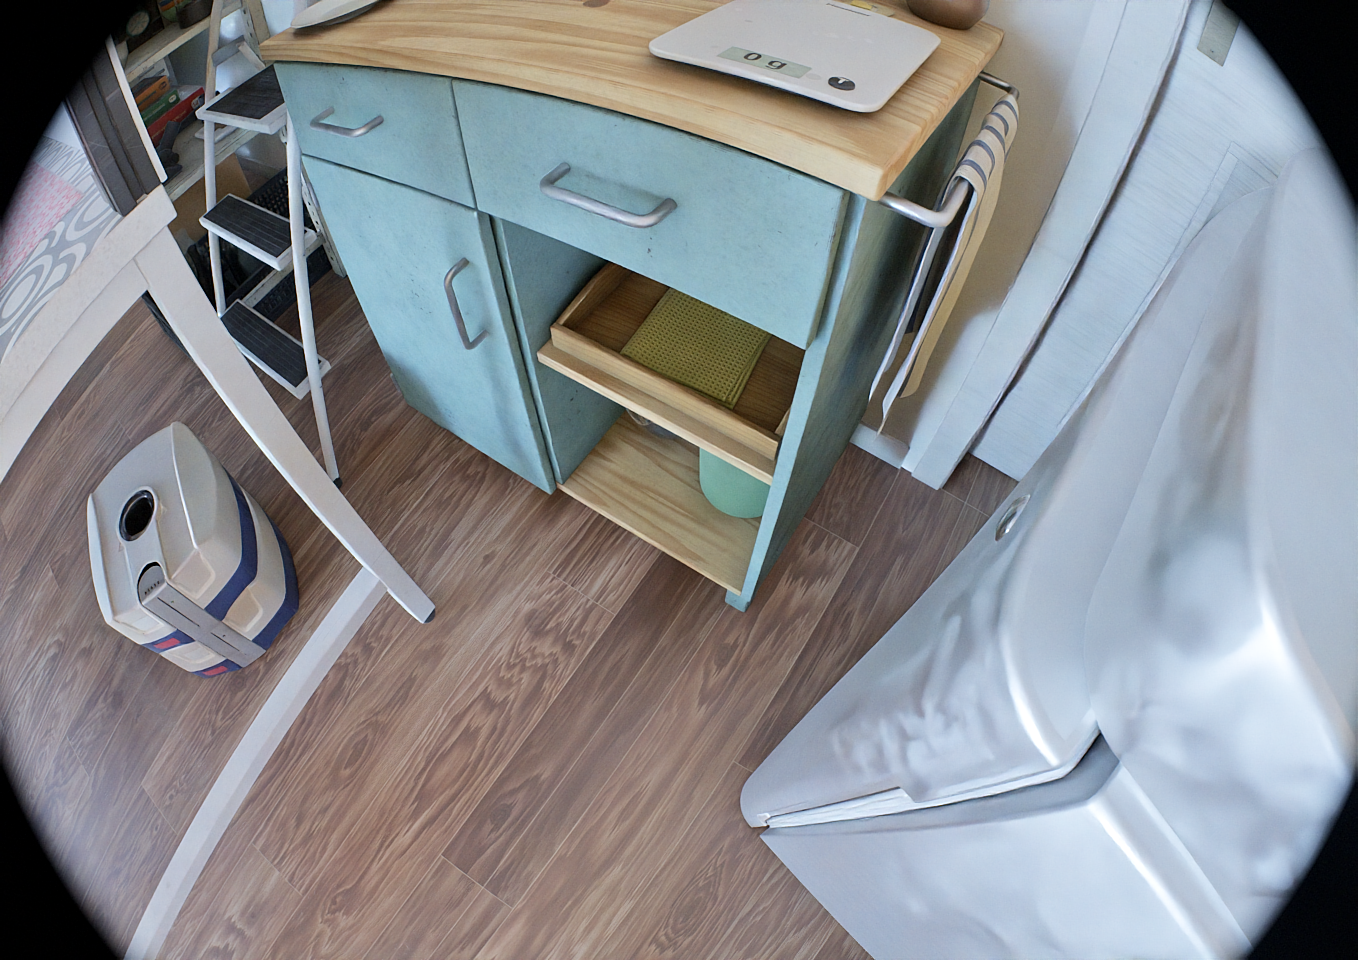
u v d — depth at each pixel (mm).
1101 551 205
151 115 990
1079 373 955
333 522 743
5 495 1168
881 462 1260
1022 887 236
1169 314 271
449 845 905
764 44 393
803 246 427
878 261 536
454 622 1090
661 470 1113
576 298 808
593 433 1101
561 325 796
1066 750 172
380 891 852
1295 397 128
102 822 808
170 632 819
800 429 622
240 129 1024
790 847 717
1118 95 498
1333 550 104
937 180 637
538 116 452
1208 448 150
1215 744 122
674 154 421
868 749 331
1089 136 564
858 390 895
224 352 484
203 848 670
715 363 796
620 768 983
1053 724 176
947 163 649
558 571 1141
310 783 931
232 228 913
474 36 447
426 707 1015
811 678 1059
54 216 339
